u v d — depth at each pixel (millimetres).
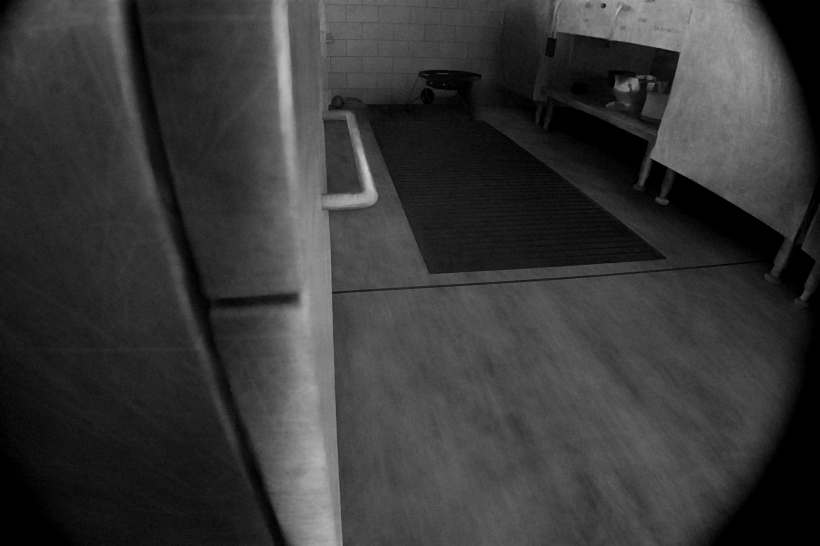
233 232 96
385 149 1770
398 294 885
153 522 162
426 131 2047
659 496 495
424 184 1433
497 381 683
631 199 1387
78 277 92
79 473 137
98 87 71
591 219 1224
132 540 172
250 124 84
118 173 81
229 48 75
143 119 79
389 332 781
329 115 492
